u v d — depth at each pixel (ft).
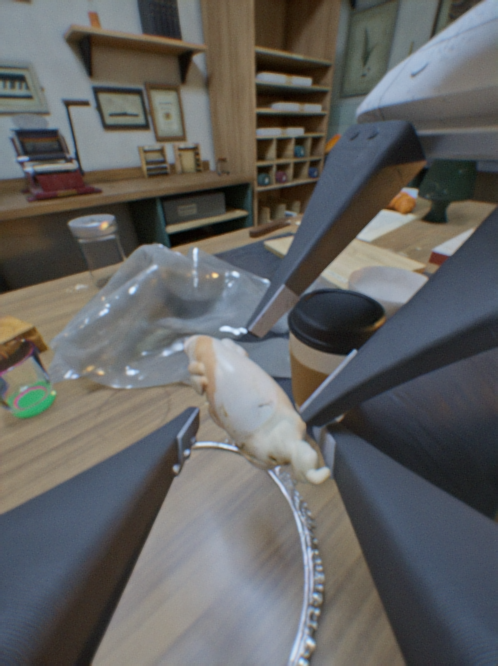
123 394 0.851
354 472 0.207
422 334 0.208
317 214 0.367
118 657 0.416
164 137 6.075
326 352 0.524
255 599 0.466
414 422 0.738
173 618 0.450
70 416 0.788
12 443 0.721
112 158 5.682
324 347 0.523
